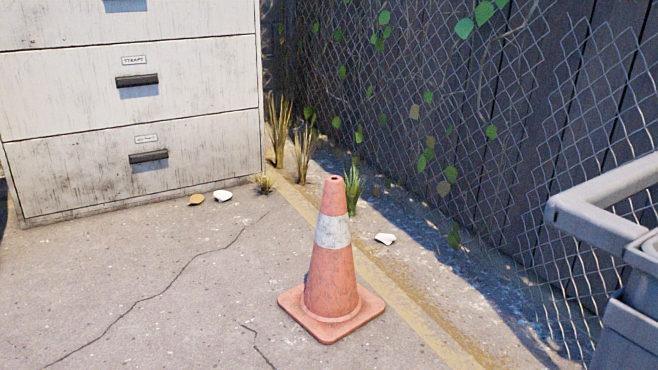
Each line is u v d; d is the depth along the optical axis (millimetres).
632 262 421
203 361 1391
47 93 1826
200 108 2117
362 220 2090
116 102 1950
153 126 2056
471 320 1556
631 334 437
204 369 1365
